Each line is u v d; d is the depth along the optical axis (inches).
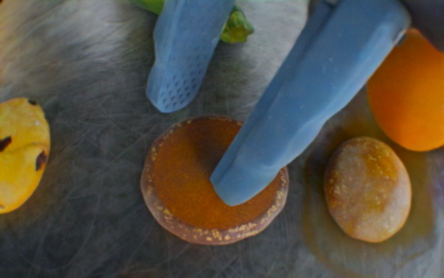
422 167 4.73
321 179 4.52
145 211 3.99
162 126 5.01
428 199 4.21
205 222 3.20
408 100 3.46
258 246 3.79
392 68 3.69
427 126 3.33
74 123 4.95
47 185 4.02
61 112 5.12
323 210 4.10
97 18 7.97
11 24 9.38
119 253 3.52
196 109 5.31
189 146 3.83
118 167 4.42
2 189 3.09
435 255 3.41
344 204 3.68
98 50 6.57
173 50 3.00
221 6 2.82
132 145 4.71
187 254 3.64
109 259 3.43
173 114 5.20
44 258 3.17
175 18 2.63
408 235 3.74
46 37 7.42
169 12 2.67
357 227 3.51
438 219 3.94
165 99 3.77
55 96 5.42
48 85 5.67
